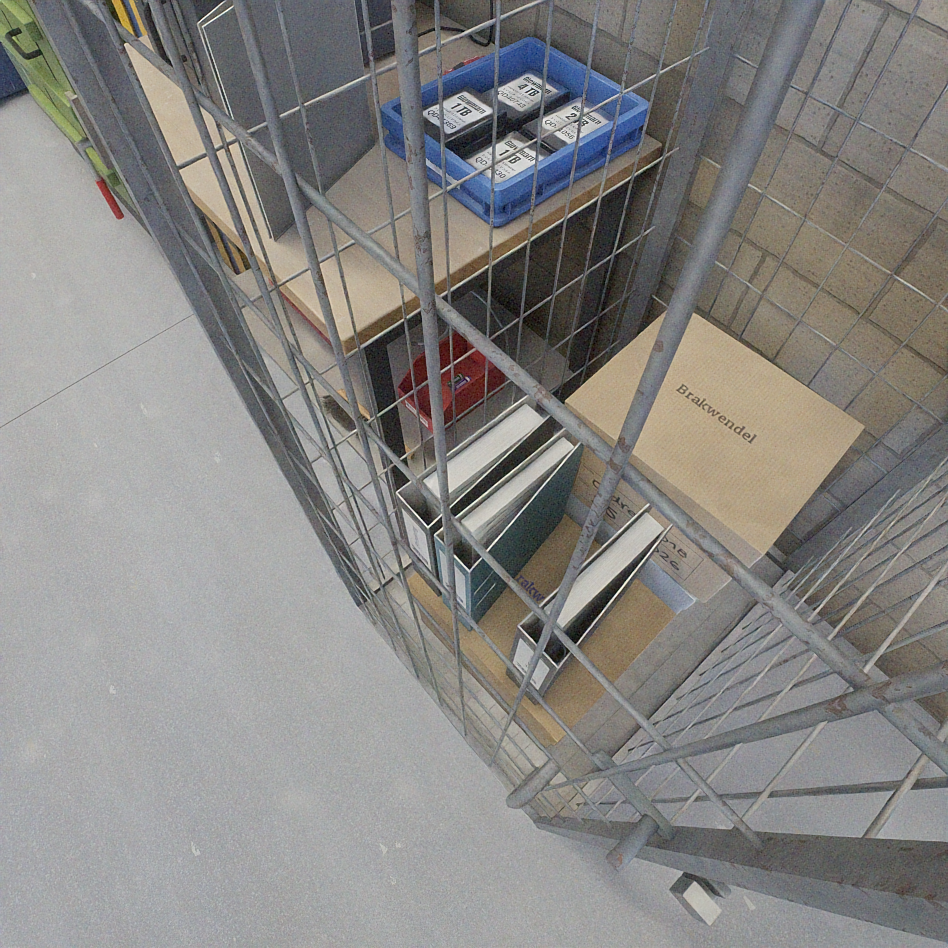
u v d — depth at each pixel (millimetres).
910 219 867
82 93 384
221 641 1553
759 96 74
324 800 1382
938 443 956
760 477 975
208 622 1576
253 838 1345
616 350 1463
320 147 974
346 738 1445
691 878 382
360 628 1570
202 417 1875
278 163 223
